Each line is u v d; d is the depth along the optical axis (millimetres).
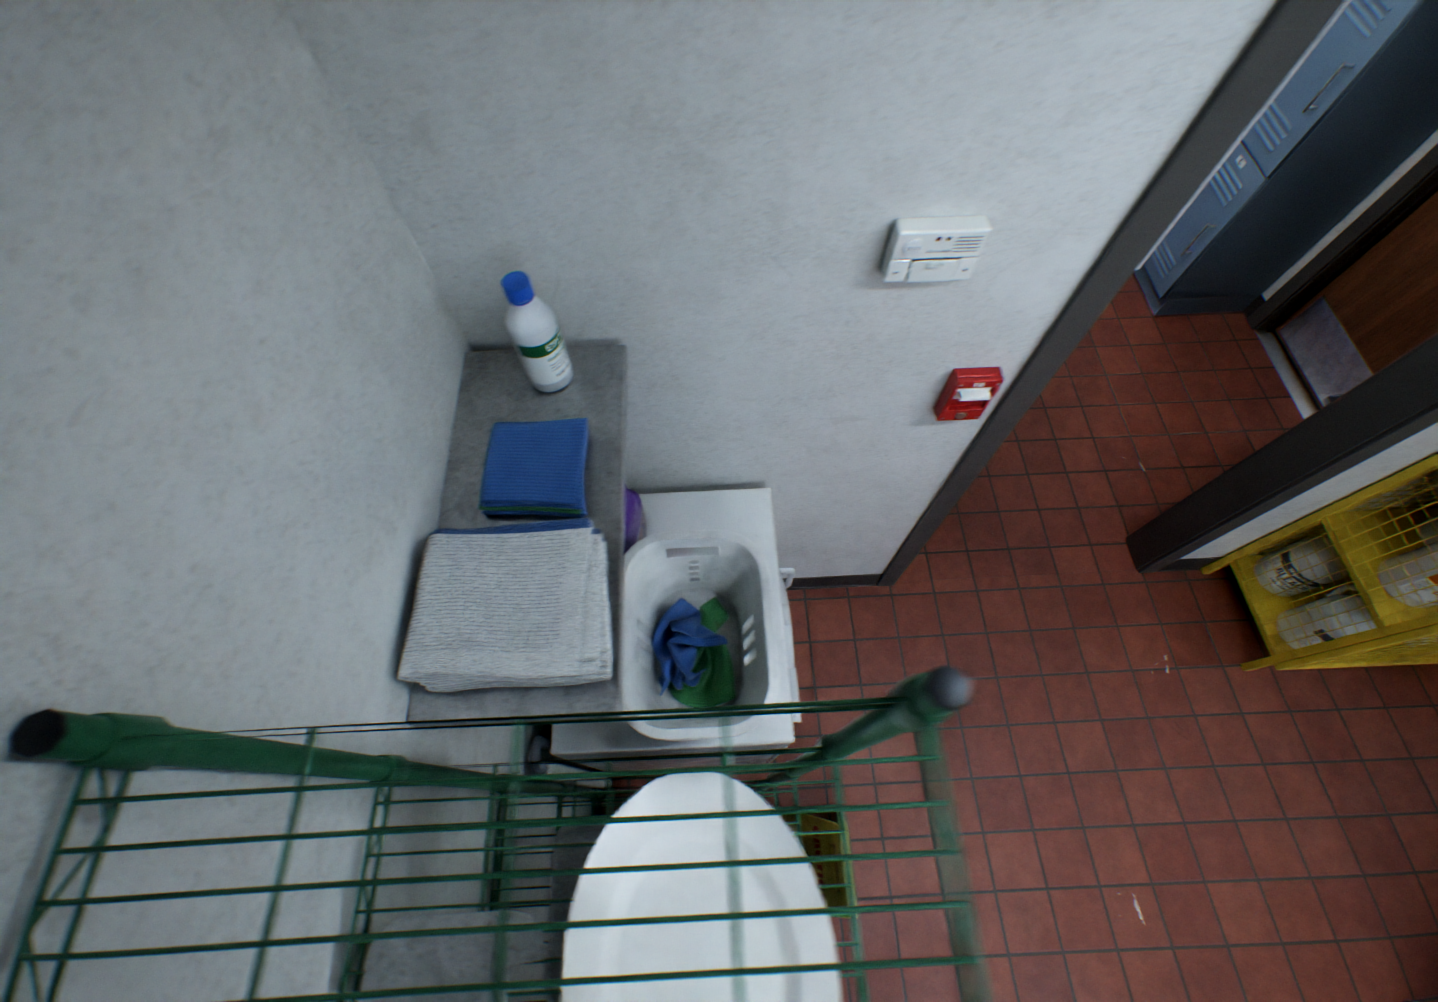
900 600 2274
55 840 350
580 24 634
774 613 1381
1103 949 1813
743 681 1301
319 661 611
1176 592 2279
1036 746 2052
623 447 951
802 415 1294
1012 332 1090
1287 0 638
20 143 364
